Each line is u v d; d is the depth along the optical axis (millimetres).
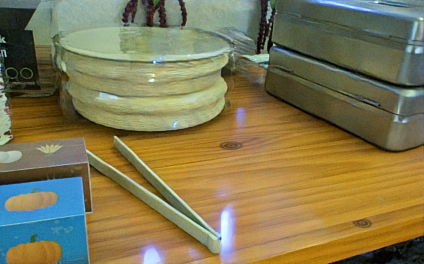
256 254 350
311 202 430
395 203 438
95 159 462
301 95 682
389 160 535
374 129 566
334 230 388
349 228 392
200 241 359
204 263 336
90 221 378
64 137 542
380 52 540
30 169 350
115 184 440
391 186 472
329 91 626
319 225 394
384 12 529
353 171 501
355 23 569
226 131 592
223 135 578
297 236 376
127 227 373
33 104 646
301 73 673
